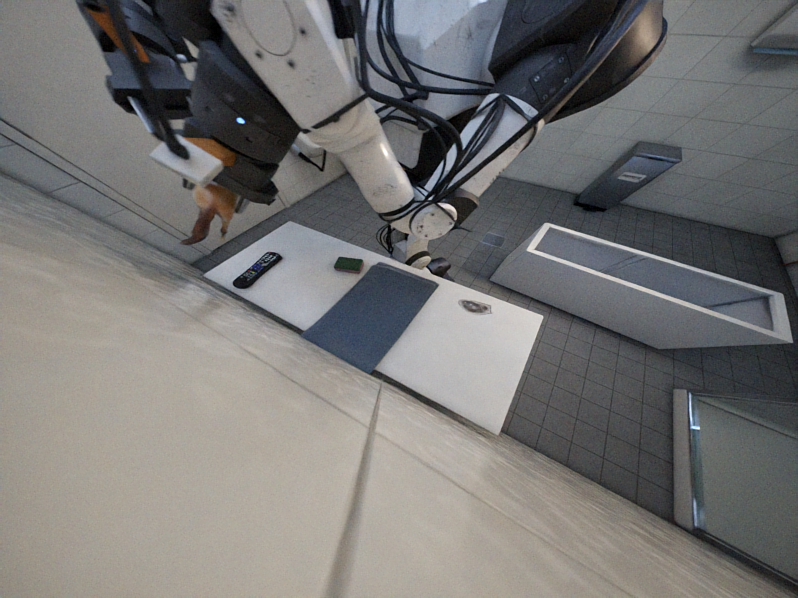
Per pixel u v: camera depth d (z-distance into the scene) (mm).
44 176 947
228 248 1797
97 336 87
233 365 131
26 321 74
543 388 1160
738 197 1711
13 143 849
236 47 153
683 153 1639
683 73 1343
